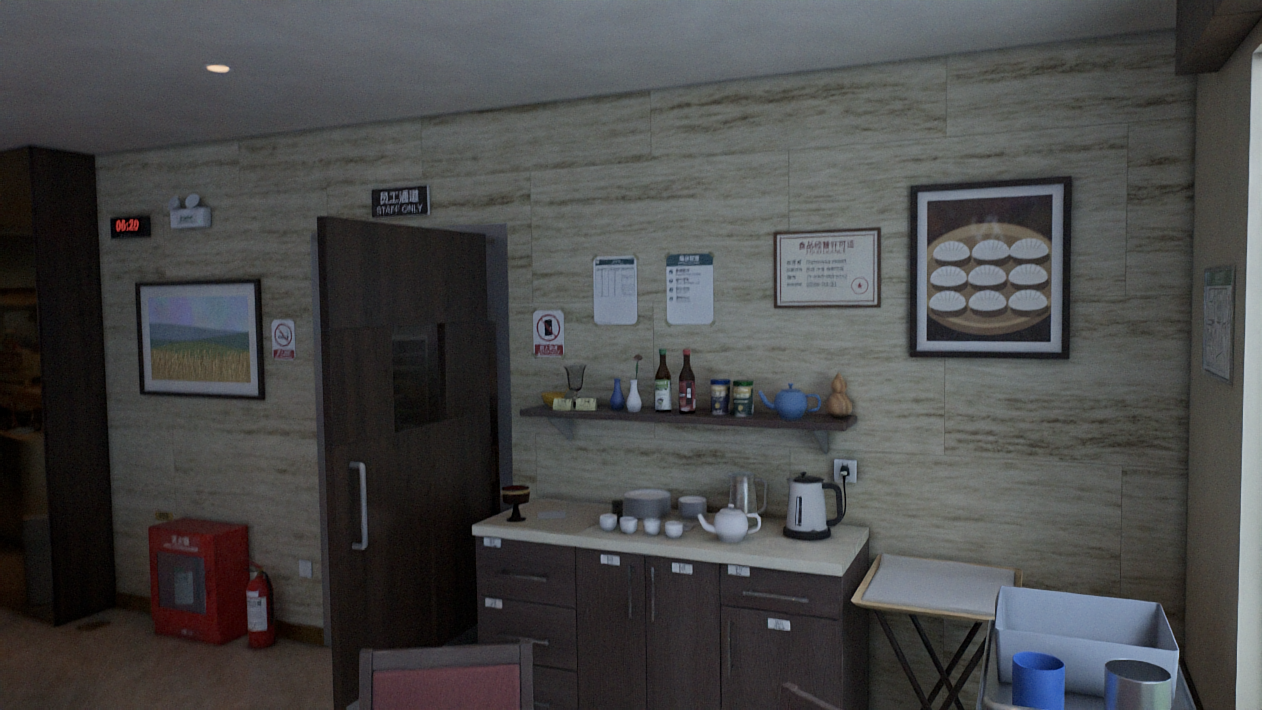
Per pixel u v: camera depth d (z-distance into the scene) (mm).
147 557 5279
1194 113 3026
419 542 3675
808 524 3358
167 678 4357
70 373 5141
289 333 4724
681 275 3809
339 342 3220
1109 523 3204
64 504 5118
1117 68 3110
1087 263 3183
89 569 5257
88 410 5241
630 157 3875
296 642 4796
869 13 2821
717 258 3741
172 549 4844
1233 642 2356
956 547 3421
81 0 2598
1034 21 2928
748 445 3735
